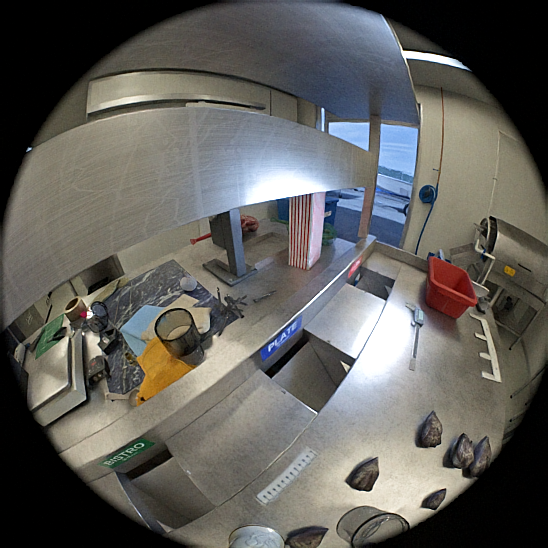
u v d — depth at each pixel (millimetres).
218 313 481
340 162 365
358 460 184
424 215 1869
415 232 2060
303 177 292
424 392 261
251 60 186
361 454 192
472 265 1430
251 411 275
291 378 398
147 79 709
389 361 342
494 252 933
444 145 1228
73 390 177
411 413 233
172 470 185
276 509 124
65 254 86
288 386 387
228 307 448
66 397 157
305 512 117
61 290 1944
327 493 143
